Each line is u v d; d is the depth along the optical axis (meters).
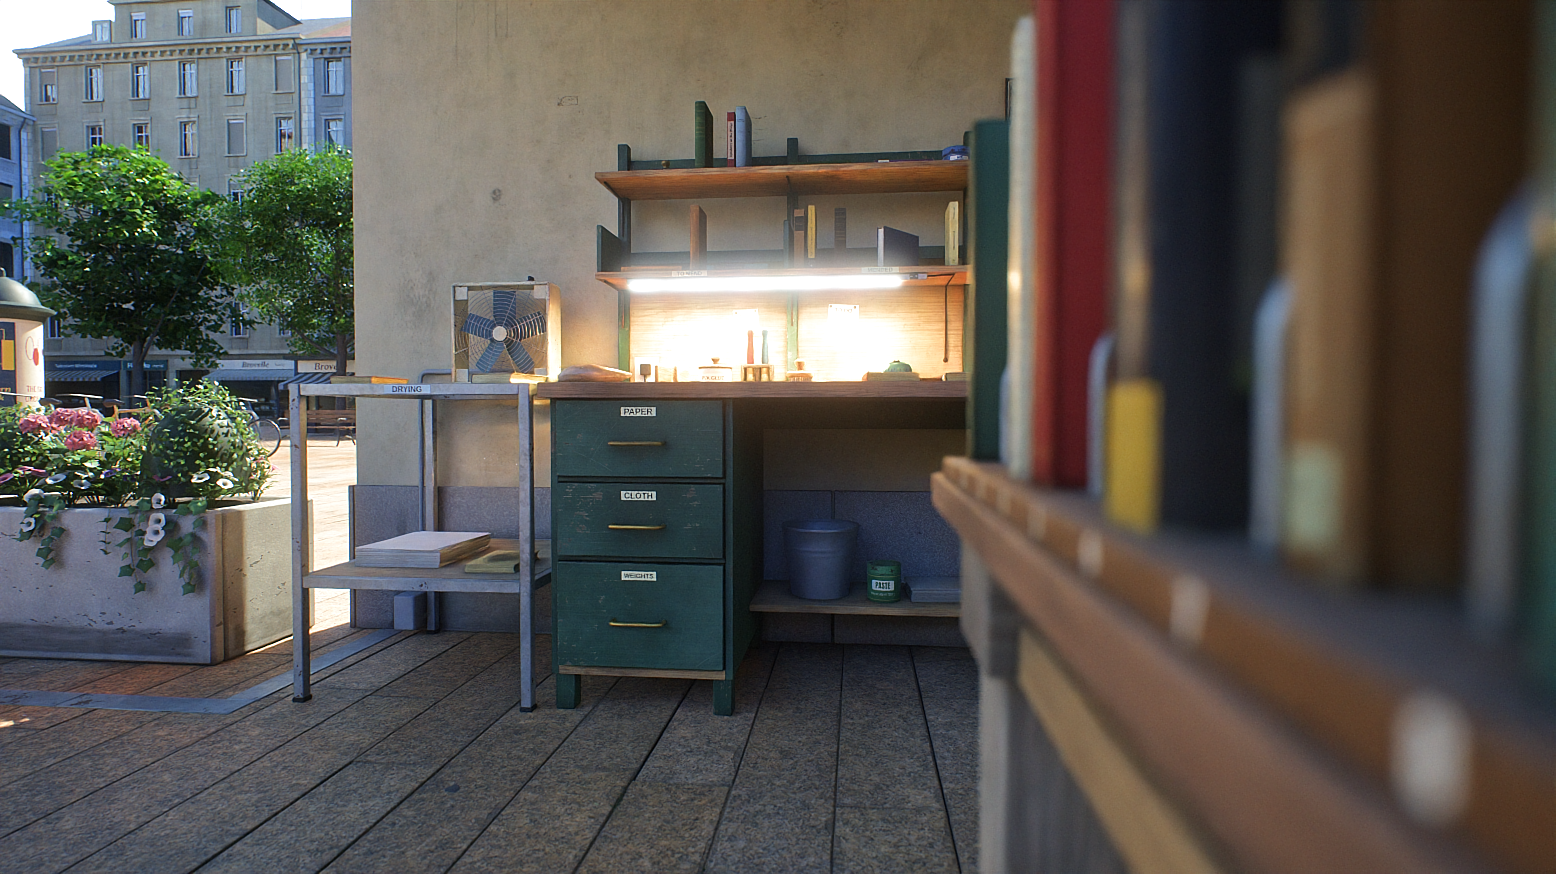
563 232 2.658
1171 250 0.163
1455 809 0.068
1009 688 0.379
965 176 2.330
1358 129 0.110
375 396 2.350
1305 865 0.085
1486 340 0.093
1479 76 0.107
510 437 2.696
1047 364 0.263
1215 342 0.163
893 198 2.536
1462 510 0.109
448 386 1.983
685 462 1.915
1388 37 0.109
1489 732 0.065
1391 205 0.110
